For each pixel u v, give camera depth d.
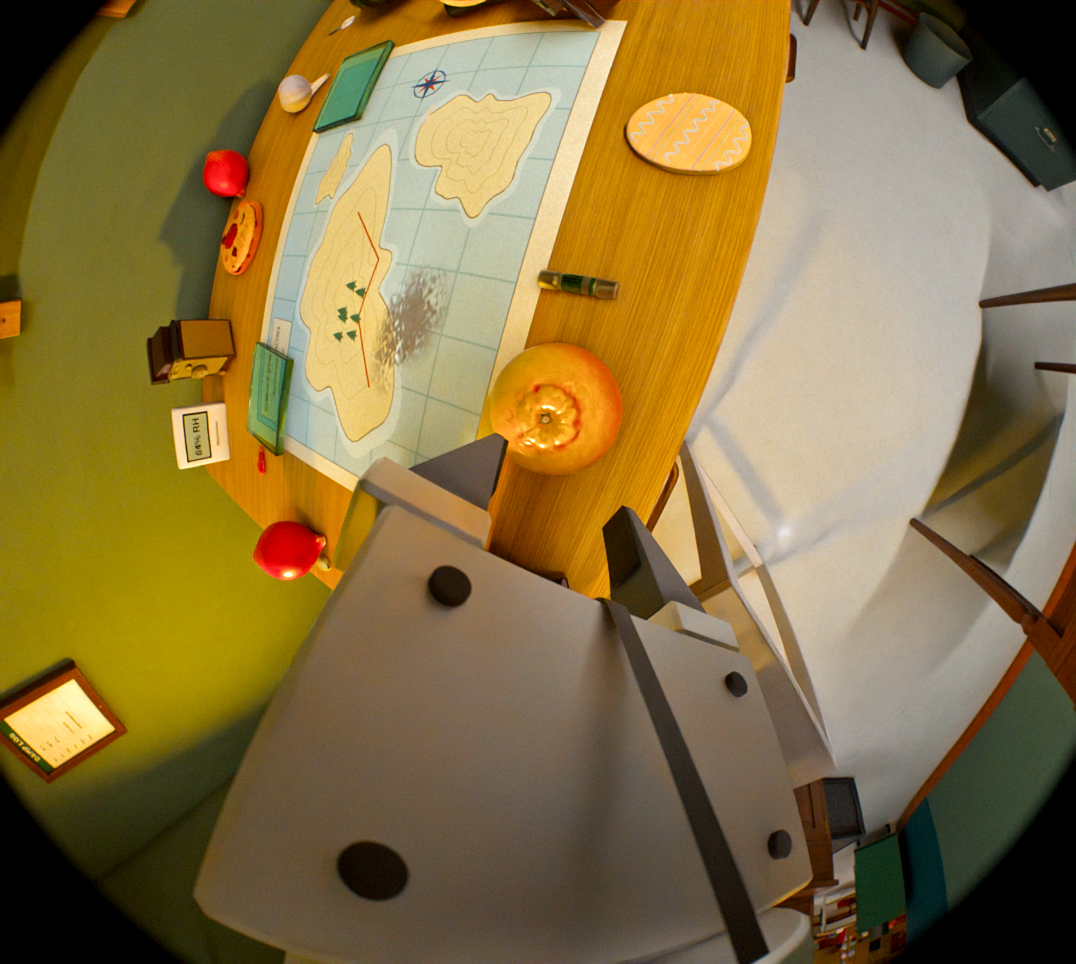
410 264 0.269
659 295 0.215
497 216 0.237
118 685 0.310
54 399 0.194
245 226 0.312
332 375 0.322
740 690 0.057
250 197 0.331
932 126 0.383
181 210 0.286
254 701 0.755
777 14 0.103
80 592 0.257
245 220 0.309
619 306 0.225
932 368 0.685
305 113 0.275
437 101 0.225
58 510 0.220
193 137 0.230
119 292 0.252
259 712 0.780
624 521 0.127
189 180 0.270
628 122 0.183
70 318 0.187
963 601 0.706
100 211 0.163
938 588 0.763
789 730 0.302
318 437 0.347
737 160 0.166
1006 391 0.535
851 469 0.864
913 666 0.824
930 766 0.743
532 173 0.220
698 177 0.185
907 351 0.716
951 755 0.643
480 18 0.187
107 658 0.297
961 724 0.665
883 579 0.863
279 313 0.337
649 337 0.223
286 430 0.367
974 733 0.551
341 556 0.070
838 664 0.966
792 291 0.830
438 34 0.203
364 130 0.254
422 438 0.298
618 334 0.230
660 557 0.112
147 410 0.365
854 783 0.929
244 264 0.339
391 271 0.276
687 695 0.052
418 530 0.053
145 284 0.289
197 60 0.139
